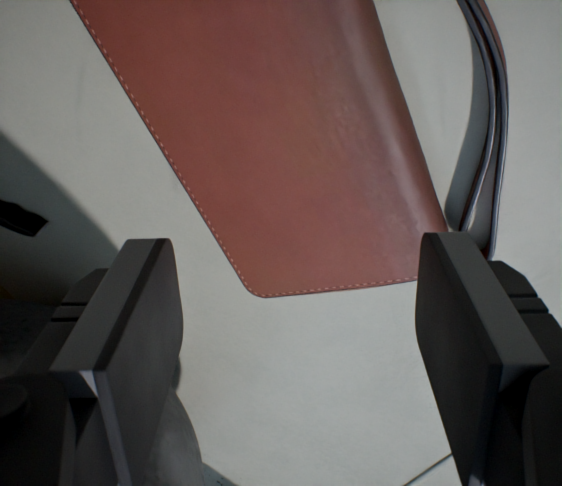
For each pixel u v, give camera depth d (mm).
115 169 276
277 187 226
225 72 200
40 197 306
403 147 202
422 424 337
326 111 198
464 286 77
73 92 253
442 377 84
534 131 203
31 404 58
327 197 222
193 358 364
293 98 199
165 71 207
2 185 309
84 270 337
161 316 90
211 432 421
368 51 183
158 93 214
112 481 70
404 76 204
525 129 203
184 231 290
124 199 288
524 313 79
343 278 249
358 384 330
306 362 331
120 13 197
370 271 241
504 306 73
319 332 310
